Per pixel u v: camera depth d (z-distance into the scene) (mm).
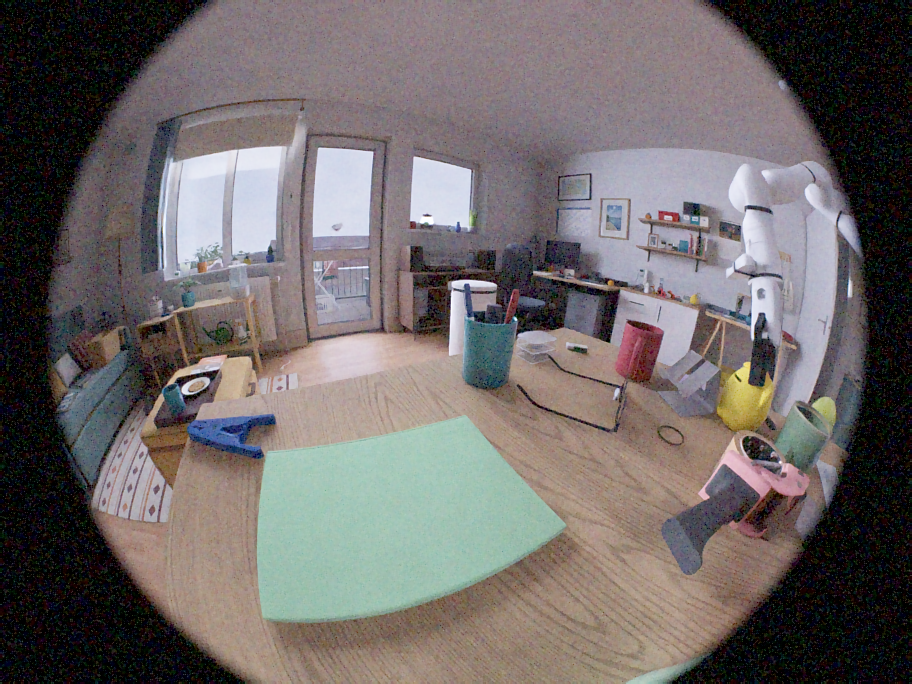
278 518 121
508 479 192
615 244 2644
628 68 814
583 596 85
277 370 1701
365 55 1019
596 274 2802
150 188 681
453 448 229
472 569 112
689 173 1589
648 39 433
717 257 1588
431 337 2670
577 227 3052
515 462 223
